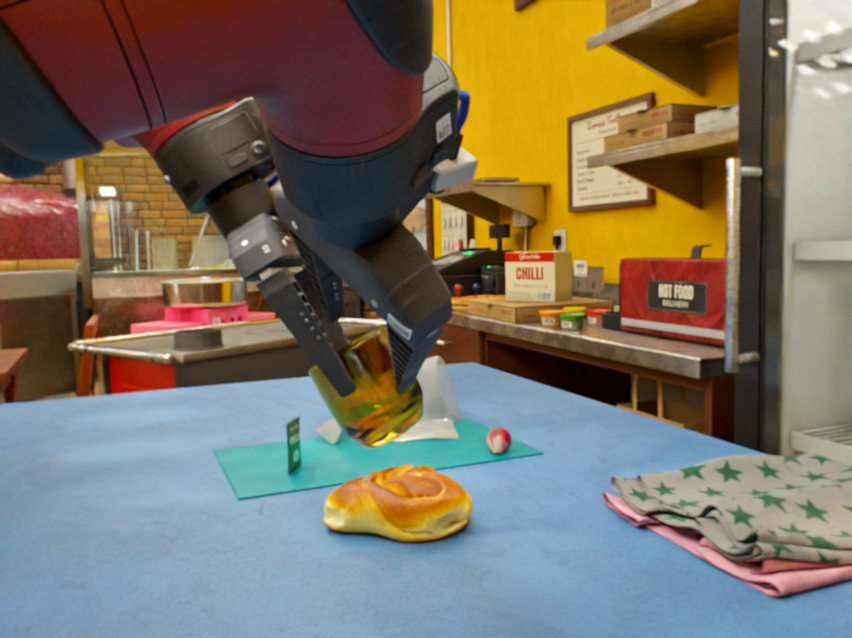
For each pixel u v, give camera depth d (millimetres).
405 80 346
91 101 274
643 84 2471
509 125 3345
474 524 779
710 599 604
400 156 383
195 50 278
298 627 576
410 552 712
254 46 289
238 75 296
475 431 1158
